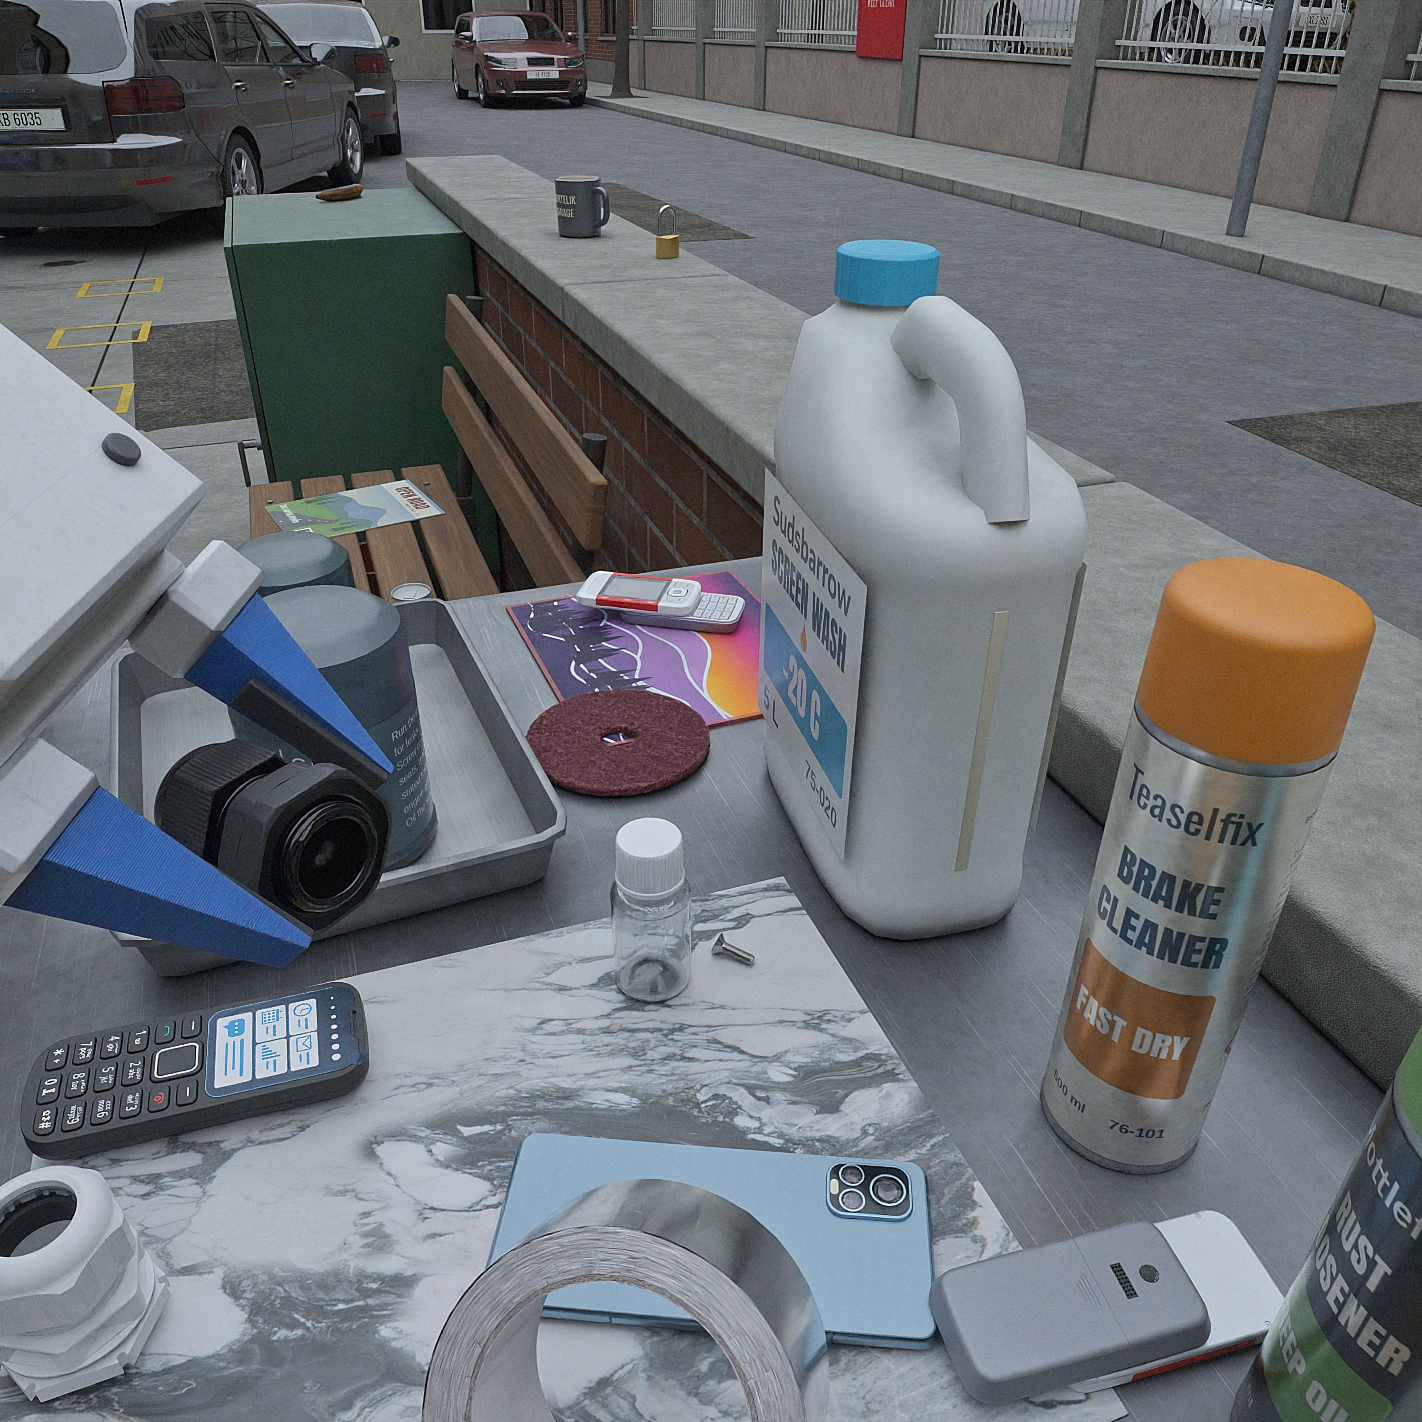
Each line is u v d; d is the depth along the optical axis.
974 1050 0.507
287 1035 0.483
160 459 0.193
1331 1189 0.446
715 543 1.274
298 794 0.189
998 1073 0.496
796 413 0.552
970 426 0.454
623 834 0.499
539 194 2.492
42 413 0.179
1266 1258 0.420
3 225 6.674
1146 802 0.378
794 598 0.579
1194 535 0.866
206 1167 0.448
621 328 1.416
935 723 0.495
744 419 1.099
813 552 0.540
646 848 0.491
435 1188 0.442
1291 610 0.338
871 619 0.489
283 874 0.188
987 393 0.446
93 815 0.167
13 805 0.156
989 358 0.447
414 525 2.697
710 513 1.272
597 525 1.356
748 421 1.093
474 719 0.726
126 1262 0.369
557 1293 0.397
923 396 0.513
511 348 2.240
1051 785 0.684
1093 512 0.903
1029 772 0.528
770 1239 0.333
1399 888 0.512
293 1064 0.469
